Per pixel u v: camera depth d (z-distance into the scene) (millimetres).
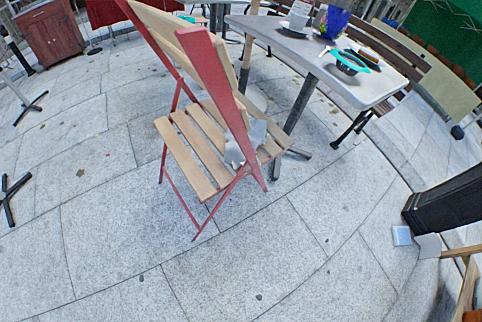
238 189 937
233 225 836
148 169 926
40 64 1309
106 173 872
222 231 811
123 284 605
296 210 913
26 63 1254
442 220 688
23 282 441
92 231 695
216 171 473
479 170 486
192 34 88
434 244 738
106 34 1907
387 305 644
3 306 317
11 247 502
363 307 646
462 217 558
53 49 1311
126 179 874
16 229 564
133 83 1336
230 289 674
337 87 303
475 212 480
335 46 456
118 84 1318
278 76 1633
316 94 1559
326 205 947
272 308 642
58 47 1342
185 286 654
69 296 501
